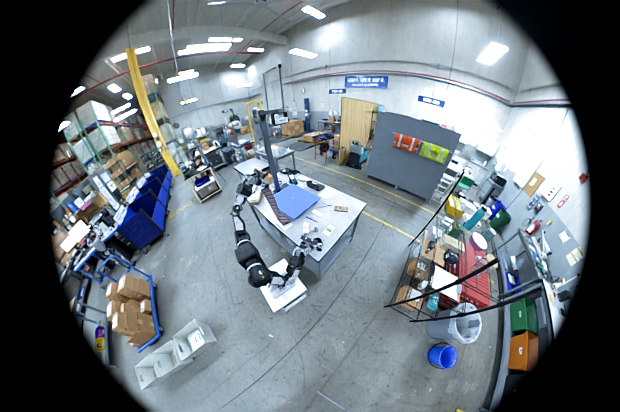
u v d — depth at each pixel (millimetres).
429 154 2031
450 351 568
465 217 745
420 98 3727
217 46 1551
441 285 702
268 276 604
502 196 1933
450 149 1763
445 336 669
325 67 5190
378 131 2611
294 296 1080
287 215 1369
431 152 2032
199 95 7100
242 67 8325
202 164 2863
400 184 2968
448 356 548
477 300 649
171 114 6035
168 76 4058
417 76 3208
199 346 695
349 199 1550
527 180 1026
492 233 514
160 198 2329
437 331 784
